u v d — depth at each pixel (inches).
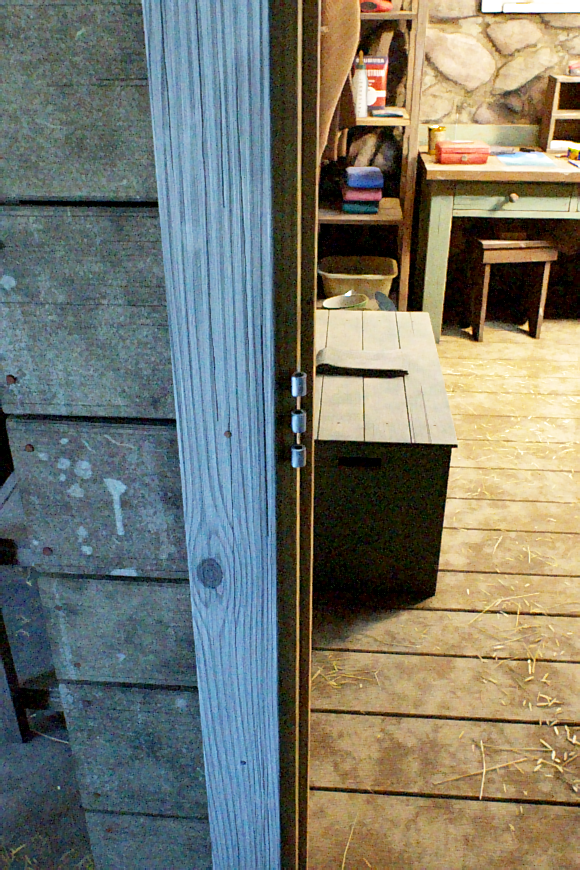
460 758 62.51
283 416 27.18
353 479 73.32
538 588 80.42
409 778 60.92
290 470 28.24
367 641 73.83
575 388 121.51
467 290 141.01
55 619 32.74
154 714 35.05
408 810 58.52
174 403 27.32
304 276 26.63
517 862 55.00
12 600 78.81
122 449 28.39
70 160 23.64
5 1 21.69
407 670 70.64
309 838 56.58
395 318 98.43
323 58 101.71
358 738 64.21
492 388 121.54
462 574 82.37
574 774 61.22
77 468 28.95
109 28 21.81
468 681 69.50
